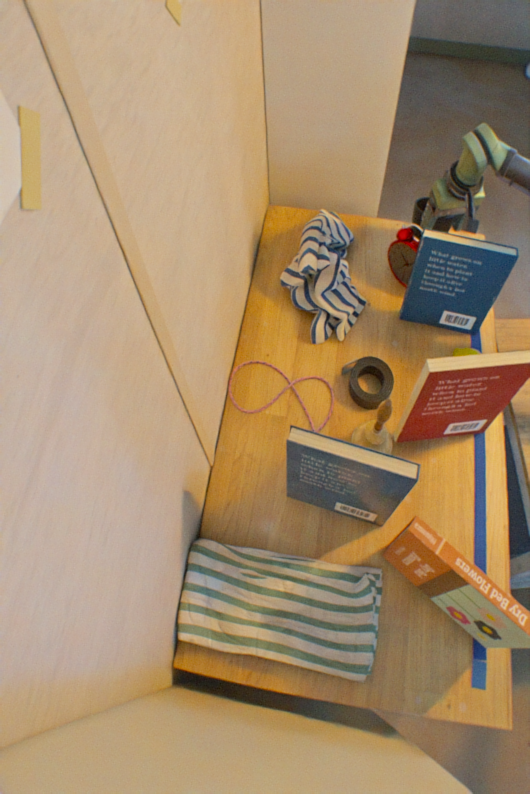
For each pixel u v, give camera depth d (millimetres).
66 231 301
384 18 757
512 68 2807
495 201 2239
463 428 825
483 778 1219
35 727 318
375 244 1073
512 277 2017
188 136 514
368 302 999
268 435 877
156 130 423
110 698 464
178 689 697
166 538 623
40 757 277
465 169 733
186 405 642
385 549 774
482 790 1207
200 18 492
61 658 352
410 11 739
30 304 272
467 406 744
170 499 624
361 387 911
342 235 1021
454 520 787
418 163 2382
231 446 871
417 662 691
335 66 850
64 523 343
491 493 803
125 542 474
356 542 782
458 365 636
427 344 946
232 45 640
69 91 271
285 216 1125
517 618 536
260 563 740
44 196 270
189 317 617
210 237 669
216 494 832
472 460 833
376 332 965
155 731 413
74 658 375
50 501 320
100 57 305
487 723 645
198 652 716
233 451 866
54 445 319
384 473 586
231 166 737
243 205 871
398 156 2412
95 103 309
